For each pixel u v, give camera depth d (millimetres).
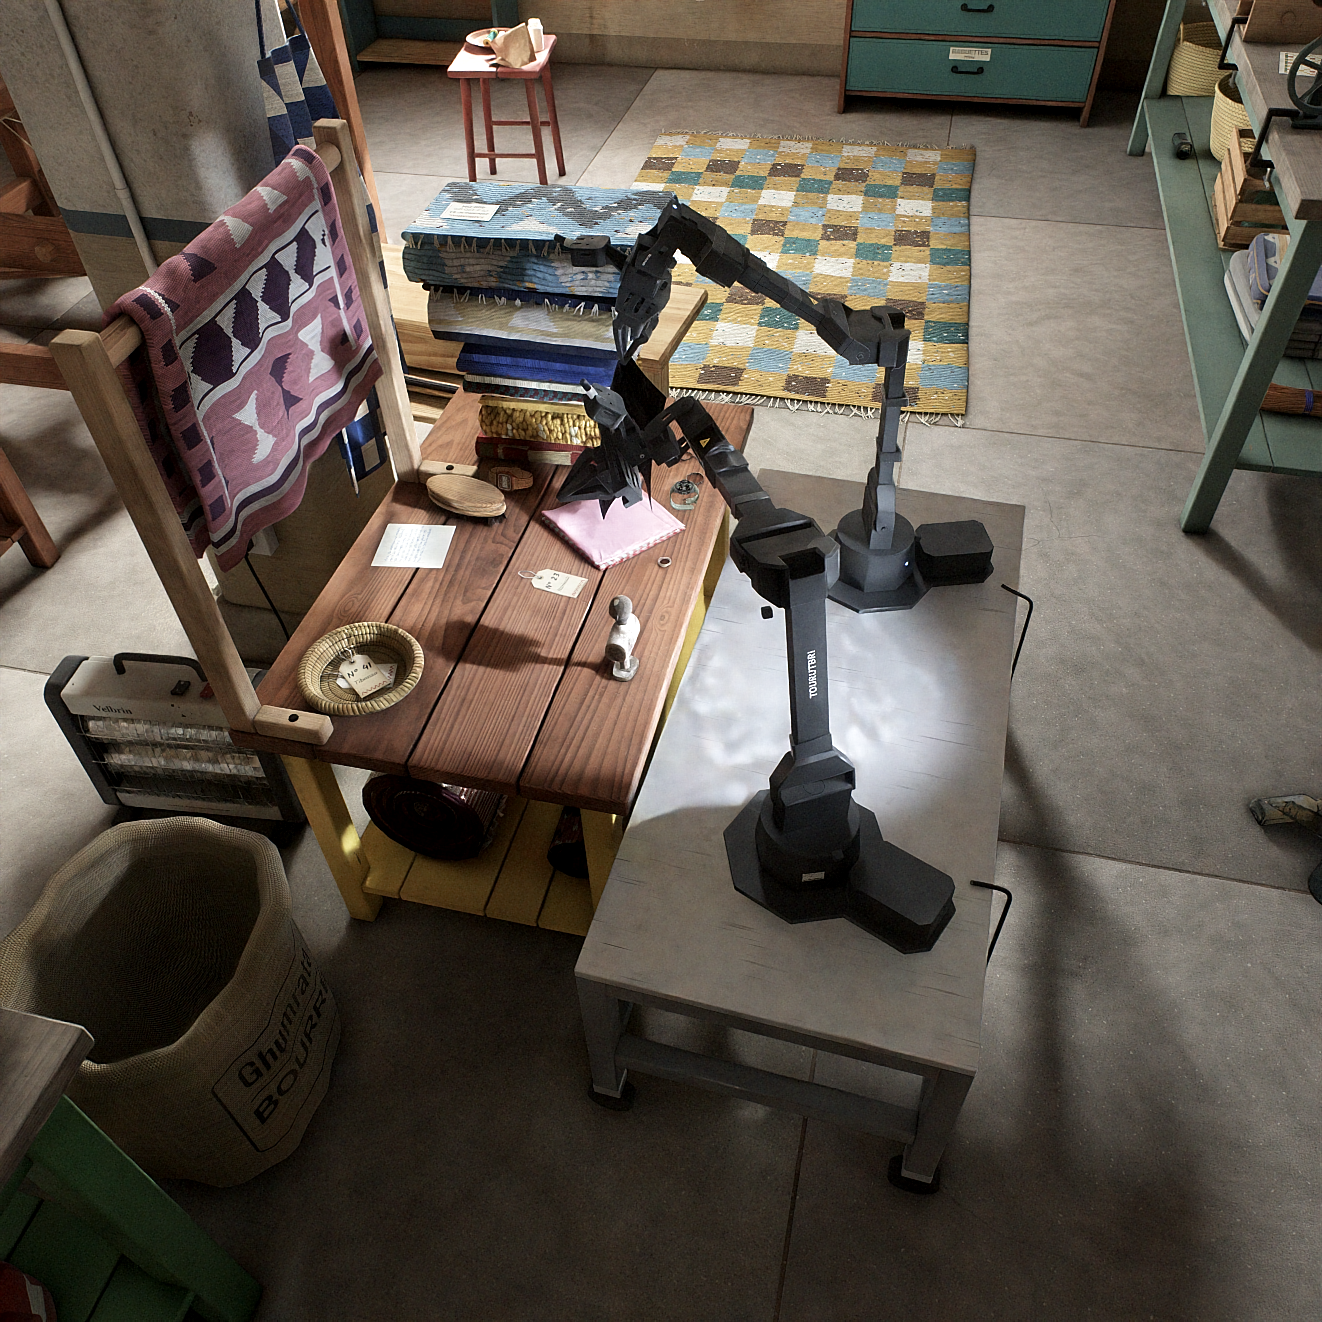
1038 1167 1544
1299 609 2320
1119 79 4440
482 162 4124
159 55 1413
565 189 1696
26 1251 1316
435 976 1776
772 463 2734
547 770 1403
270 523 1402
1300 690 2160
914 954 1313
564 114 4449
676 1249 1483
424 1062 1676
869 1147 1569
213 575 2490
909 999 1273
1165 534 2504
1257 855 1896
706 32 4675
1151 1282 1439
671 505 1766
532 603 1625
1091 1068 1641
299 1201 1539
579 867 1746
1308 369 2604
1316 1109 1590
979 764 1512
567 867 1738
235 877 1534
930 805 1466
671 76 4732
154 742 1859
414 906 1869
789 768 1285
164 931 1620
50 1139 993
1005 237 3574
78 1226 1334
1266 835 1924
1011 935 1800
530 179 4001
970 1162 1551
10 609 2427
